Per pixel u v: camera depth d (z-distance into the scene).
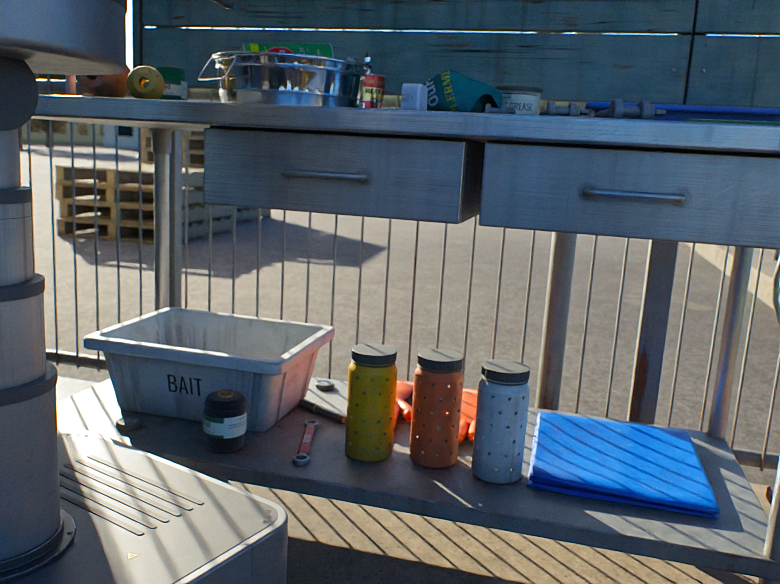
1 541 0.863
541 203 1.095
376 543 1.518
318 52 1.436
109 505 1.046
